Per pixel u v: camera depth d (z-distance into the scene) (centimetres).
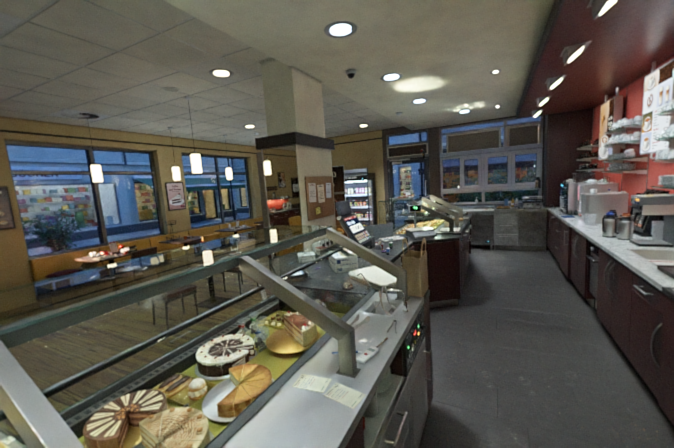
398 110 548.9
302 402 108.0
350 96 439.9
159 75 352.7
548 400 228.6
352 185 866.5
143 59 310.7
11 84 354.9
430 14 235.5
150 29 255.3
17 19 232.6
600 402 224.0
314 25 239.5
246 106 504.5
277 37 254.5
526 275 503.8
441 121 686.7
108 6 222.2
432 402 233.5
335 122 682.5
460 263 405.2
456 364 278.3
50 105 438.2
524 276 499.6
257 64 338.8
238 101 473.5
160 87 391.8
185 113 525.8
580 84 415.9
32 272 505.1
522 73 392.5
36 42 266.2
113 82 365.7
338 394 110.6
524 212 644.4
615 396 229.0
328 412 102.4
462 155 737.6
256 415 103.4
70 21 238.1
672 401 189.7
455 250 391.3
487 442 196.2
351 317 173.2
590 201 425.9
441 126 751.1
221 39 278.9
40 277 508.2
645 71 380.0
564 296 411.8
